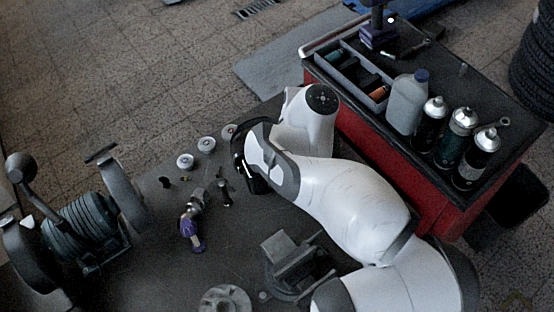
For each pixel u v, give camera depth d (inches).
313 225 45.80
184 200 47.94
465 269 17.90
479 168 38.00
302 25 113.35
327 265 43.14
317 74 51.09
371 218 18.31
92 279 42.47
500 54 110.25
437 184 42.18
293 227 45.72
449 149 40.48
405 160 45.50
